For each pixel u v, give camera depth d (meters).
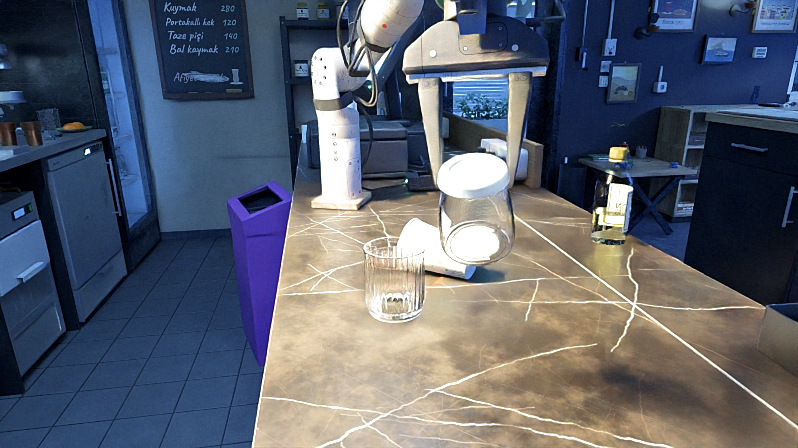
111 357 2.215
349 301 0.690
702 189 2.530
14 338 1.974
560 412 0.468
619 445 0.427
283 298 0.700
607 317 0.643
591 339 0.592
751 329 0.612
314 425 0.453
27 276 2.009
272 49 3.423
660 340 0.589
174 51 3.313
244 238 1.962
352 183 1.133
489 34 0.443
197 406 1.893
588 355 0.559
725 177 2.382
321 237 0.947
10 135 2.168
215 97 3.405
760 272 2.221
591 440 0.433
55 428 1.782
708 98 4.100
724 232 2.407
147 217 3.389
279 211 1.989
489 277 0.765
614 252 0.863
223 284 2.948
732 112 2.341
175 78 3.363
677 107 3.908
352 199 1.143
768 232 2.169
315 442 0.433
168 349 2.275
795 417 0.460
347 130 1.092
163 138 3.475
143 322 2.516
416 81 0.473
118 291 2.864
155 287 2.913
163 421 1.814
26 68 2.666
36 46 2.644
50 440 1.725
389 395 0.494
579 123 3.972
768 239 2.171
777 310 0.557
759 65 4.089
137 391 1.983
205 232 3.716
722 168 2.397
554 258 0.838
